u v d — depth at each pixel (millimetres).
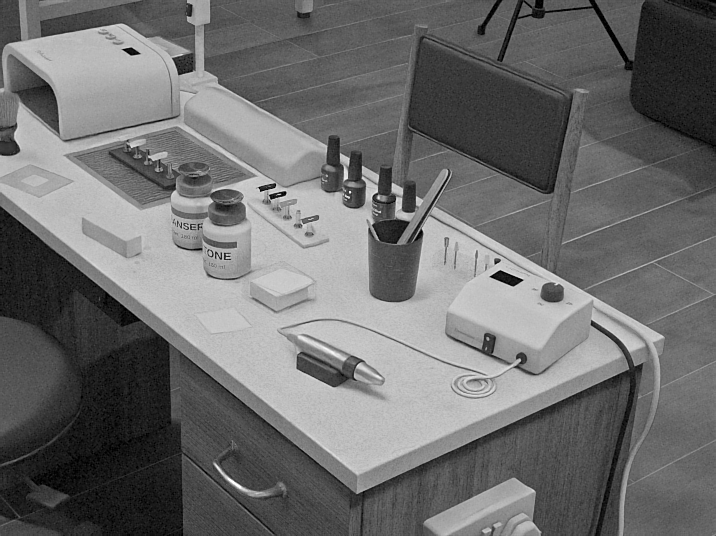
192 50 4710
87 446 2796
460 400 1666
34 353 2118
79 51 2296
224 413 1737
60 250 1974
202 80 2456
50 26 4849
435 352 1753
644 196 3904
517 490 1719
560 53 4820
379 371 1712
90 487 2727
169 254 1938
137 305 1836
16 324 2187
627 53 4845
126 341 2752
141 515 2662
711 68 4065
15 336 2156
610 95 4517
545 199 3864
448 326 1772
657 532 2678
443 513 1676
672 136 4261
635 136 4250
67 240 1960
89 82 2223
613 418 1827
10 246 2503
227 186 2122
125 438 2850
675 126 4243
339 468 1563
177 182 1923
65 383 2068
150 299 1834
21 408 2000
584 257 3592
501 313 1737
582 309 1743
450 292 1880
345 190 2067
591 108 4421
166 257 1930
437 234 2018
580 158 4101
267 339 1763
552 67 4706
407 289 1847
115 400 2794
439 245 1990
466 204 3820
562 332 1721
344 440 1590
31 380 2057
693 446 2918
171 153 2215
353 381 1691
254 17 5005
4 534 2601
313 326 1793
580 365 1740
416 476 1620
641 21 4230
